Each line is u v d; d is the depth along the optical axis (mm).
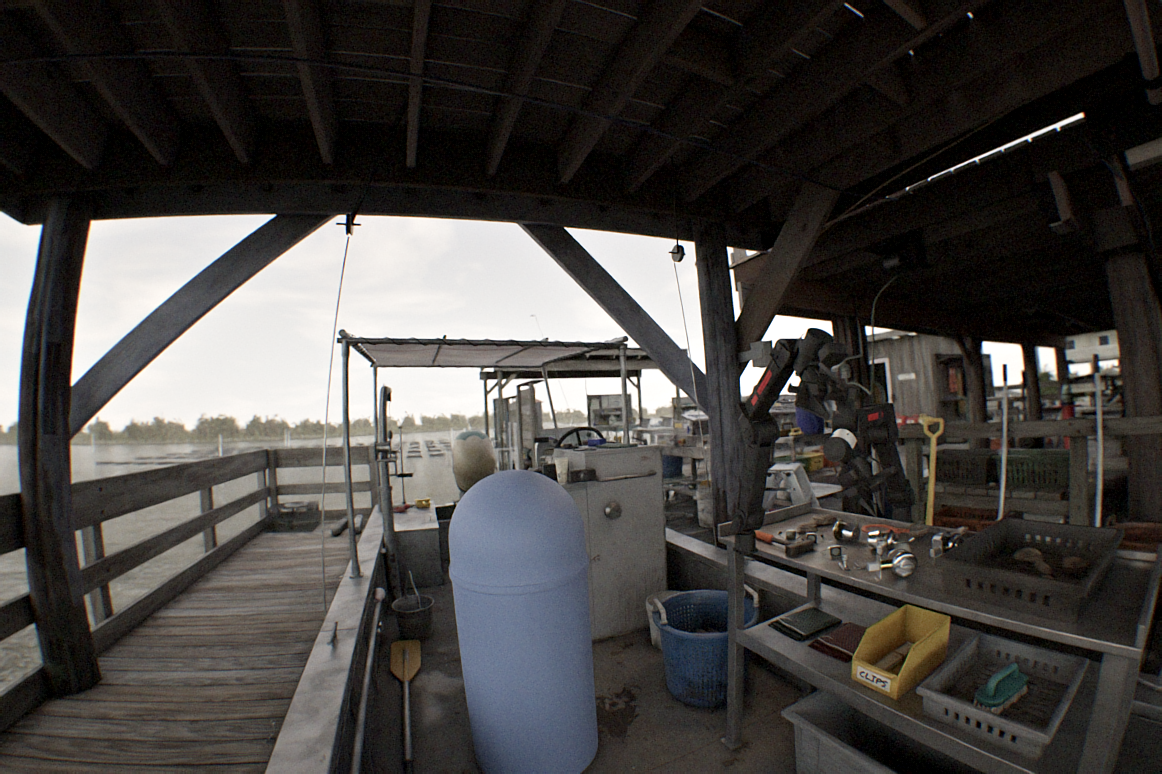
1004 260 2771
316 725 838
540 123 1988
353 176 1784
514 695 1133
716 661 1482
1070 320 5006
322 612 2359
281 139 1654
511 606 1161
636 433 9374
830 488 3988
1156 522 1440
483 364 3991
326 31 1221
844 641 1111
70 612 1161
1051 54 1141
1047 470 1832
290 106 1557
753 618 1561
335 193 2018
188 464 2717
